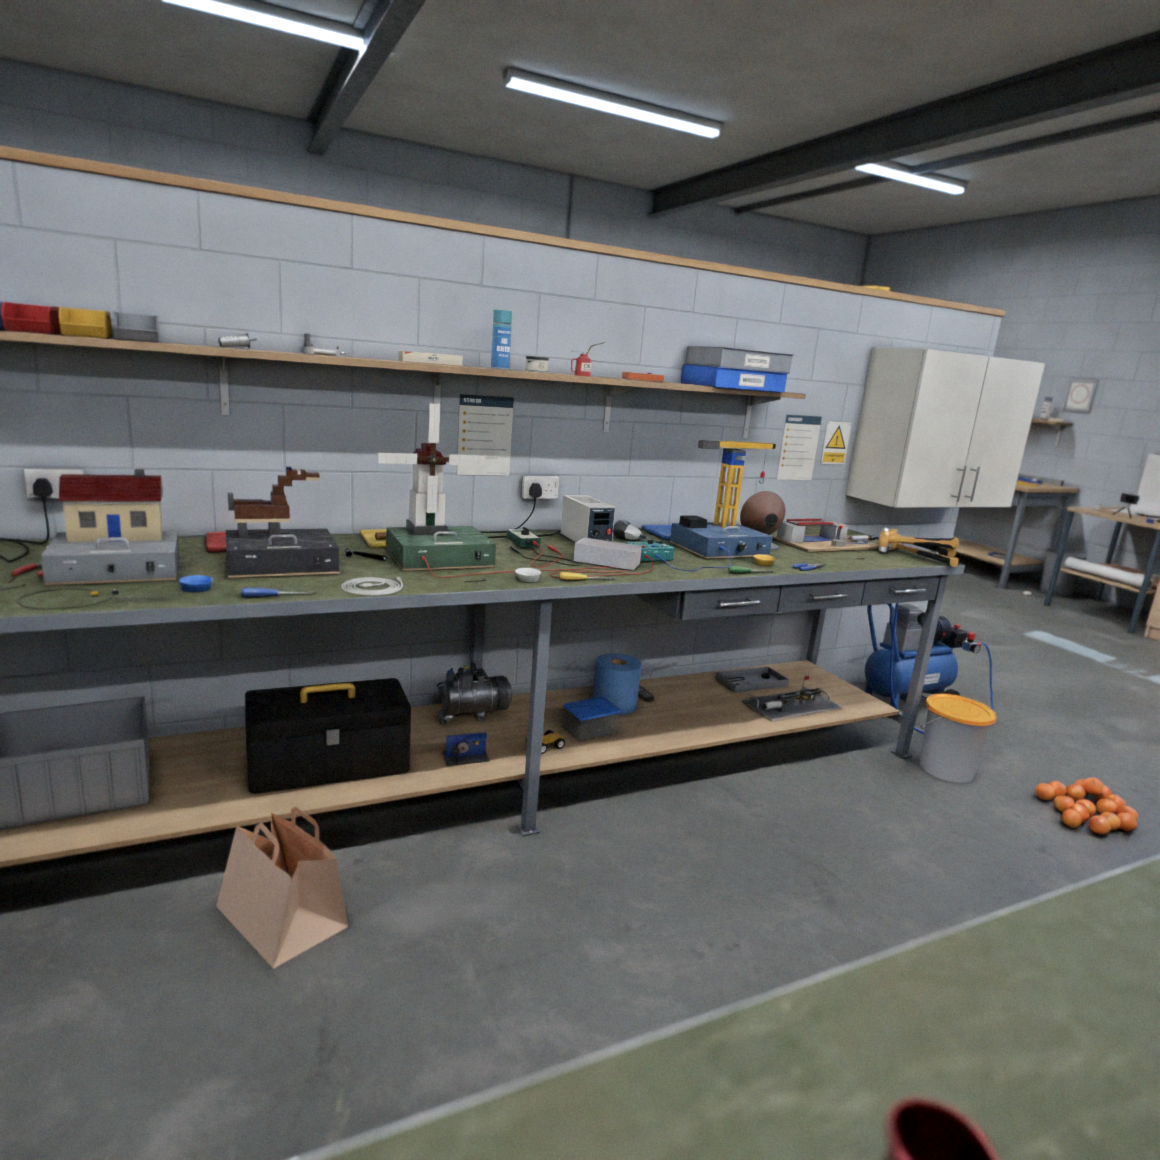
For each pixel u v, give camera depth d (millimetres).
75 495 2051
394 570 2366
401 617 2948
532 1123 735
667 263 3000
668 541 3094
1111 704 4207
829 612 3943
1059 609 6060
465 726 2909
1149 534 6111
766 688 3505
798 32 3716
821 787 3081
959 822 2915
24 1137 1512
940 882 2548
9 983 1857
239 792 2367
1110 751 3630
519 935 2153
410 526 2518
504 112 5328
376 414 2692
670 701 3284
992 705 3884
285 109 5704
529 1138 720
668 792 2948
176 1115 1580
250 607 1969
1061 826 2949
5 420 2245
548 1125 734
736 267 3128
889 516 3931
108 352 2305
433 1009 1887
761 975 2085
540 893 2330
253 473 2575
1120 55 3585
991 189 6214
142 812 2229
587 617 3314
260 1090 1648
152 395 2386
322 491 2688
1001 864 2675
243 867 2096
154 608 1876
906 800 3039
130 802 2237
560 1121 739
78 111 5339
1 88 5136
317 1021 1826
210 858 2358
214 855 2373
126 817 2200
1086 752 3598
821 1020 883
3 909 2085
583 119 5331
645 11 3636
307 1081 1677
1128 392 6201
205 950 2006
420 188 6416
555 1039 1833
